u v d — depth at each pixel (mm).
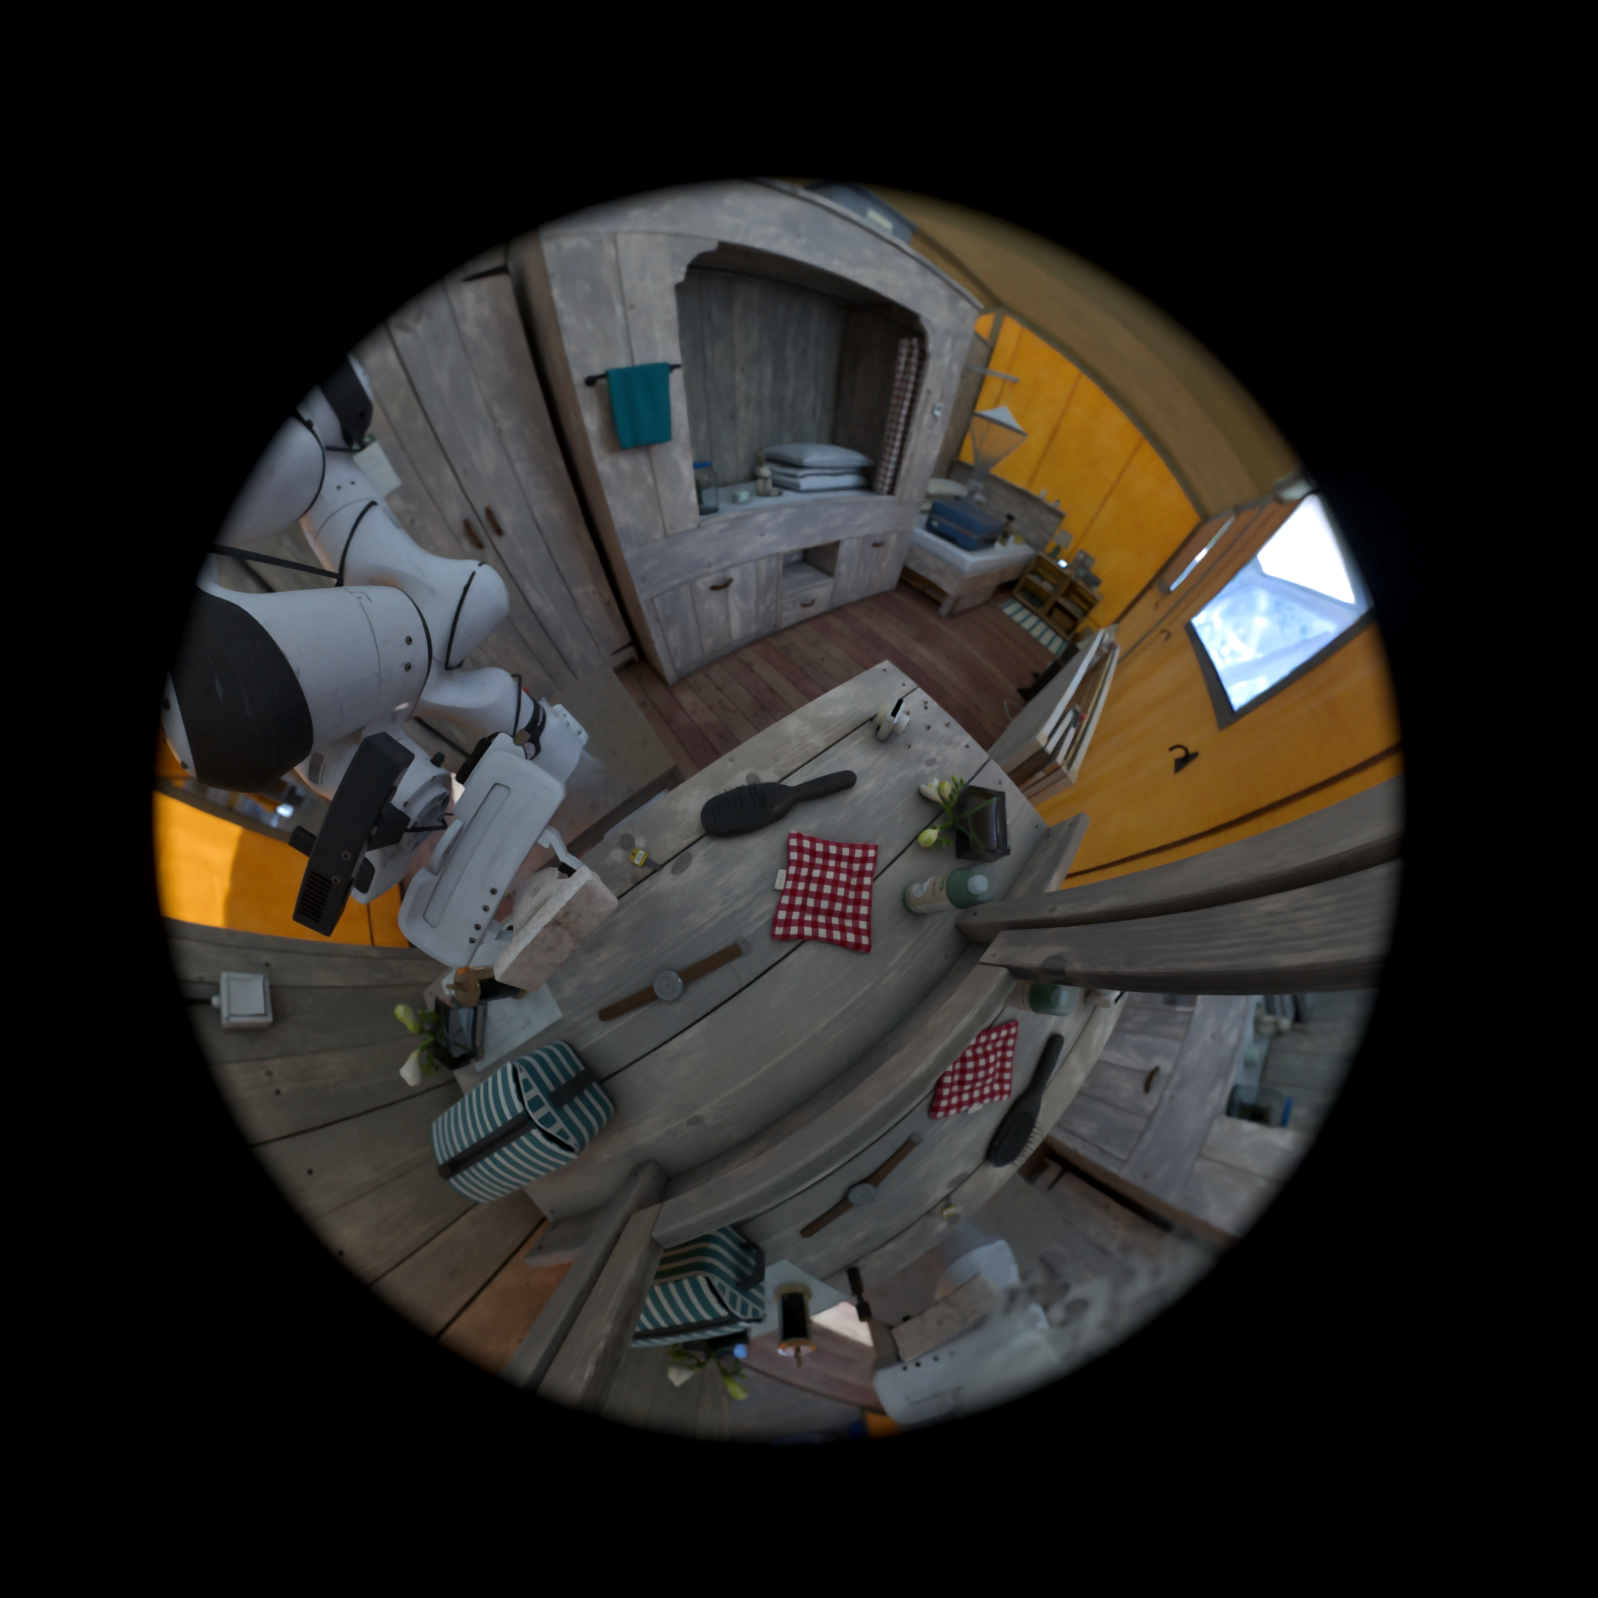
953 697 1660
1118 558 1376
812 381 903
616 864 384
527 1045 277
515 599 869
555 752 457
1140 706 554
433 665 205
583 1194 192
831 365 811
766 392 906
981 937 323
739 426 1068
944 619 2000
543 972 176
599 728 543
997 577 1893
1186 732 300
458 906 159
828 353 724
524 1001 300
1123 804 404
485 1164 116
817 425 1234
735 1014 322
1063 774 481
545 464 526
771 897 378
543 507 657
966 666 1790
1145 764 398
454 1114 141
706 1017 320
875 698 505
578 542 872
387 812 101
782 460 1220
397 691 102
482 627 236
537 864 438
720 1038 310
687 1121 263
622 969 334
